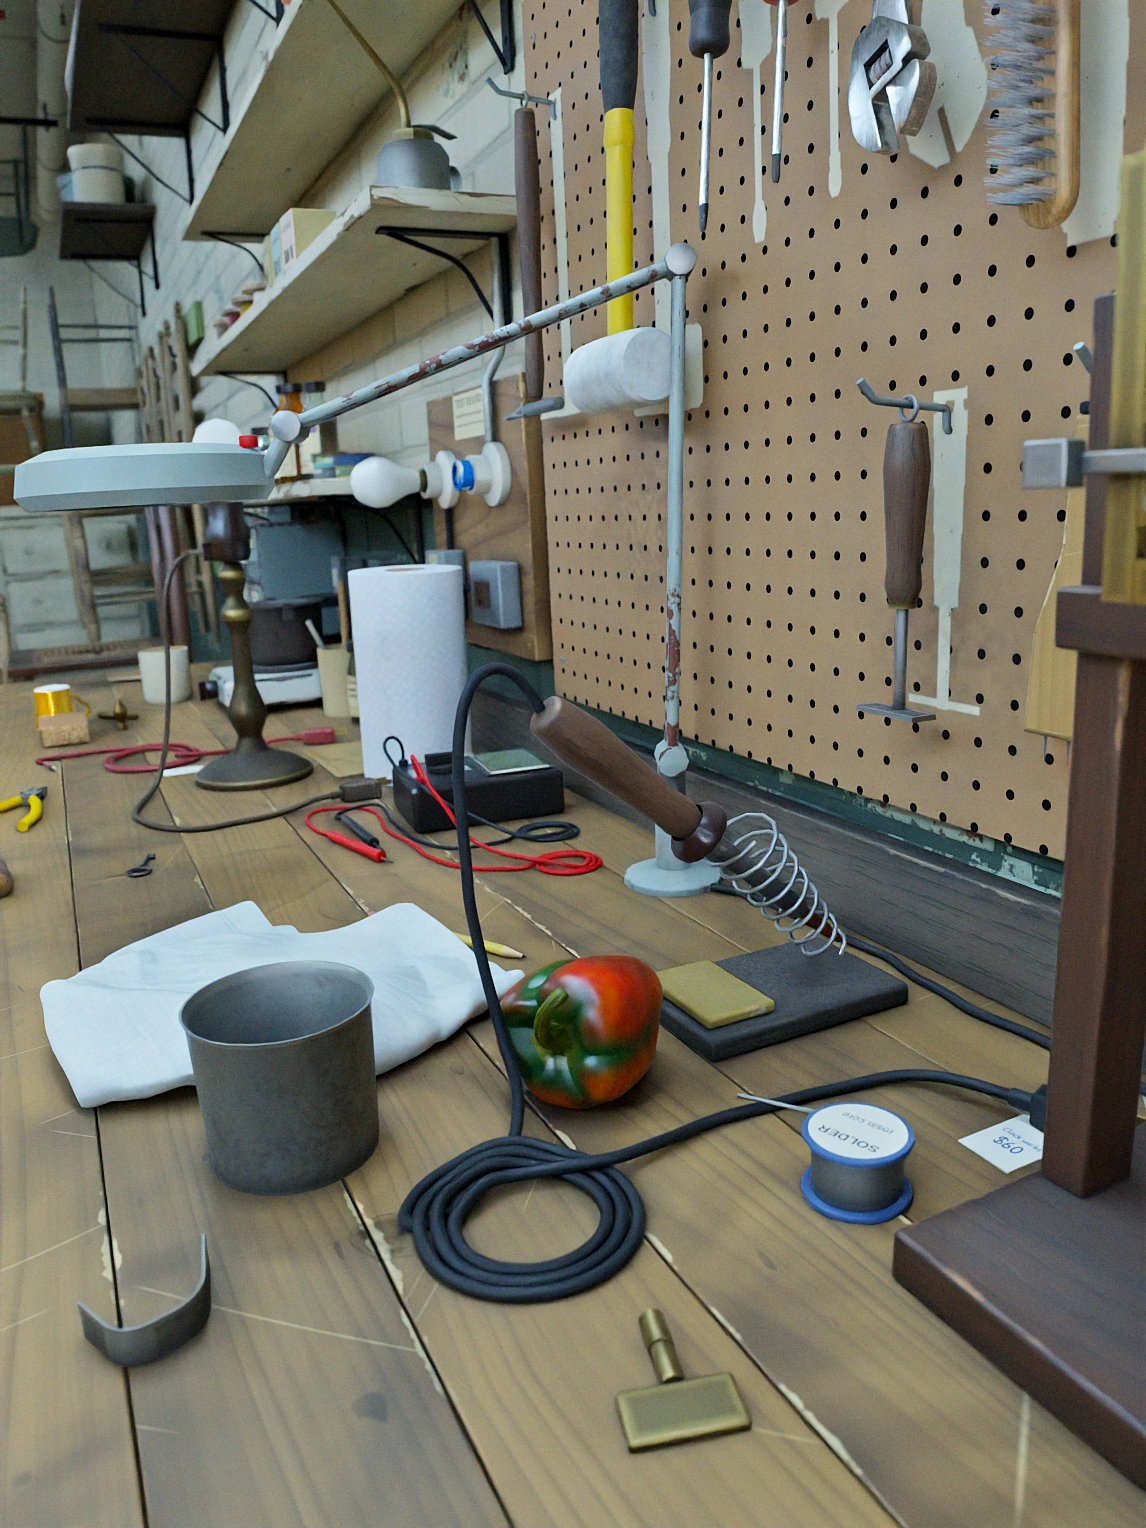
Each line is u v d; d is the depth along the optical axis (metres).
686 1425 0.349
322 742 1.441
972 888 0.644
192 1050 0.485
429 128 1.135
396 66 1.323
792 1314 0.402
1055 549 0.554
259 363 2.037
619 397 0.816
